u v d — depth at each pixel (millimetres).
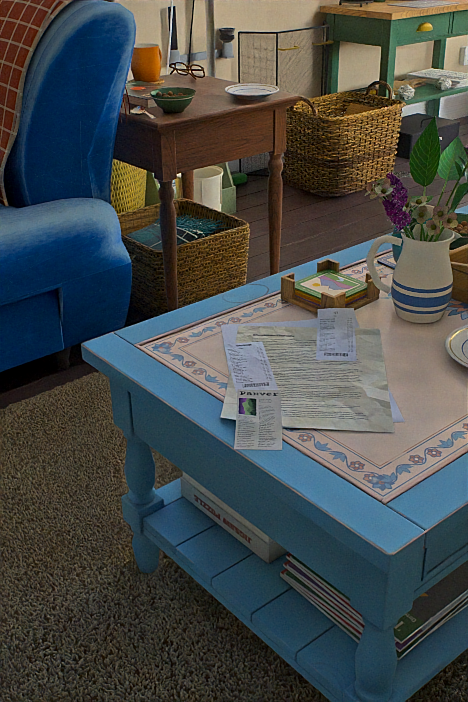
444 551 958
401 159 3721
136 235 2340
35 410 1871
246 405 1068
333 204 3181
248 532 1259
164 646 1281
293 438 1008
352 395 1091
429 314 1261
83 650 1277
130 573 1422
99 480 1655
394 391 1101
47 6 1776
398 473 943
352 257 1508
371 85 3409
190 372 1154
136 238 2324
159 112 2018
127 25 1814
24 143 1803
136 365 1166
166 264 2134
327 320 1279
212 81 2361
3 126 1832
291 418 1044
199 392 1099
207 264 2294
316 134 3152
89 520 1548
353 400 1080
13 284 1795
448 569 983
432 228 1159
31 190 1850
